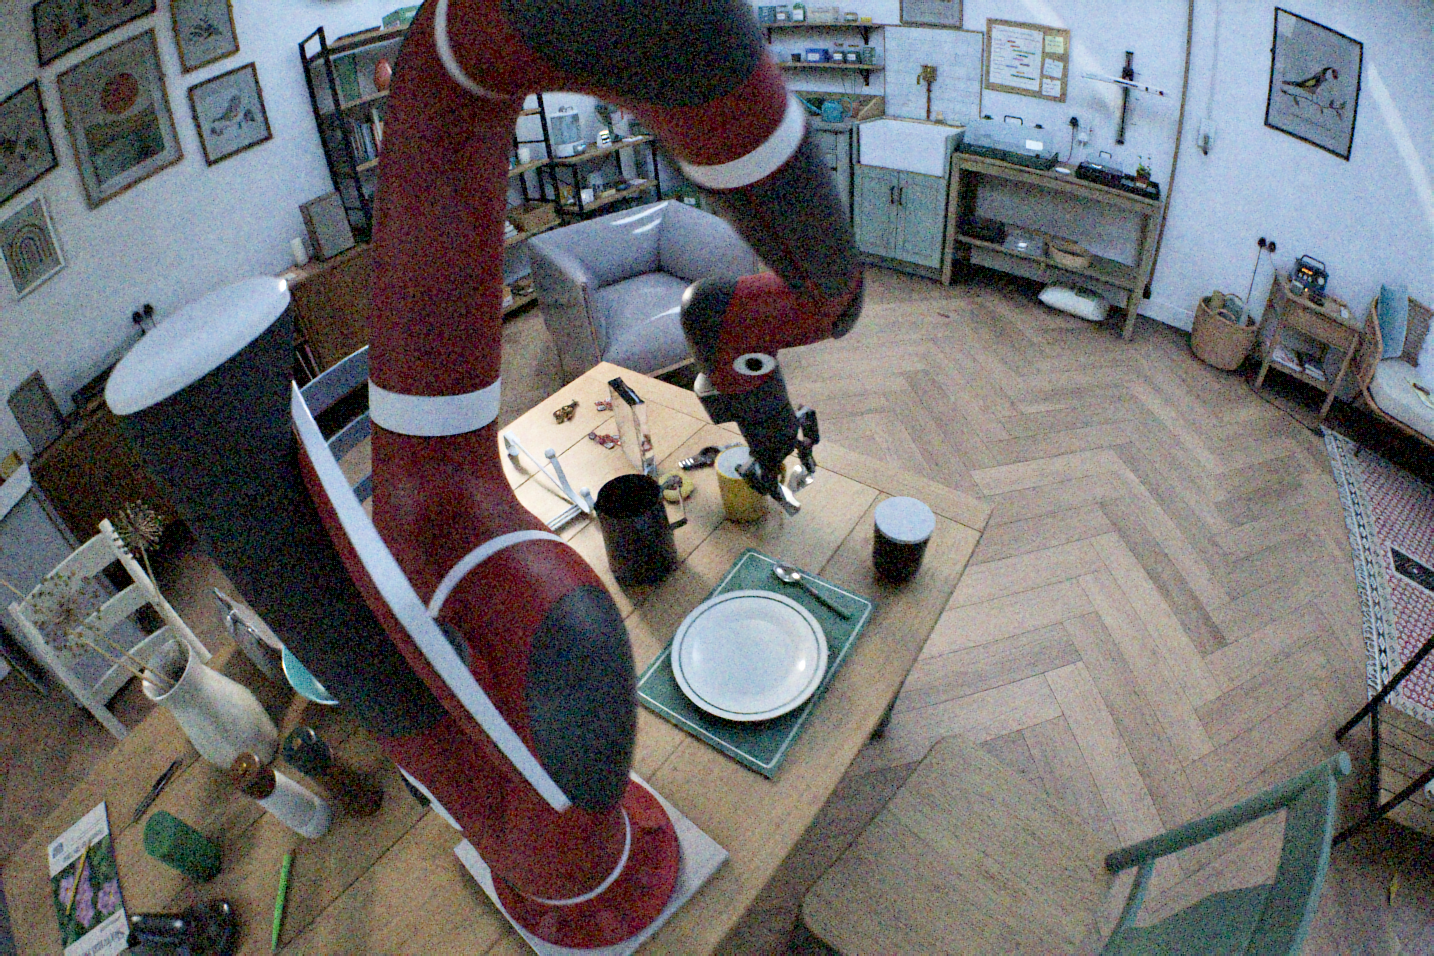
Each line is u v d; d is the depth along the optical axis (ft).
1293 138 5.840
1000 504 6.379
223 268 7.094
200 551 6.813
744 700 2.265
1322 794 1.109
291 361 0.564
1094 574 5.473
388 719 0.838
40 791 3.518
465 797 1.027
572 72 0.836
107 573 5.630
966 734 4.436
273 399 0.540
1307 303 6.339
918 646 2.430
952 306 10.163
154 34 4.325
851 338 9.425
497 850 1.203
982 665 4.906
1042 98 8.734
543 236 7.534
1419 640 3.628
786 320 1.947
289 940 1.488
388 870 1.783
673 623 2.644
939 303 10.273
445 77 0.979
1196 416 7.299
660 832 1.852
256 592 0.618
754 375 2.203
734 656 2.445
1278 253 7.194
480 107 1.102
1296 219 6.596
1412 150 4.003
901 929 2.263
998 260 11.320
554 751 1.085
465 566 1.205
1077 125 8.597
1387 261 5.472
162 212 5.855
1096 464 6.722
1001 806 2.659
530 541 1.283
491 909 1.699
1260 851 2.937
